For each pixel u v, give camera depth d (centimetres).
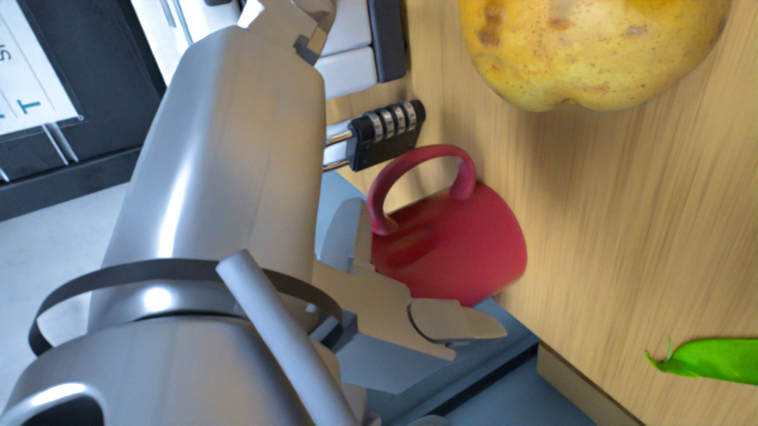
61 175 49.5
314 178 9.3
